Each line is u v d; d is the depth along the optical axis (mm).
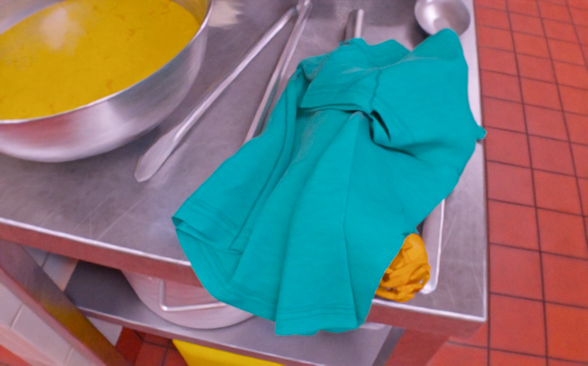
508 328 1206
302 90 475
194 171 416
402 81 386
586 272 1302
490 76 1813
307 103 418
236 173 370
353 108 370
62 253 402
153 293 609
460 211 393
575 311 1230
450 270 361
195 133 443
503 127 1646
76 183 407
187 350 832
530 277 1295
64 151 347
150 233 378
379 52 513
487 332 1202
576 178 1514
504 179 1505
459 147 386
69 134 331
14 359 1134
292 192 345
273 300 357
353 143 340
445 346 1180
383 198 336
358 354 676
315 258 322
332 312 336
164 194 401
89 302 716
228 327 699
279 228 346
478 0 2151
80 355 865
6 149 343
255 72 495
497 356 1161
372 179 345
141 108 351
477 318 337
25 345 729
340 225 314
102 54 425
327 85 408
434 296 348
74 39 441
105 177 411
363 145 358
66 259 778
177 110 461
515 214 1424
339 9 568
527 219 1413
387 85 380
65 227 379
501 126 1649
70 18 463
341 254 314
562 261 1325
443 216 390
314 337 691
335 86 400
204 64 503
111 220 384
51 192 401
